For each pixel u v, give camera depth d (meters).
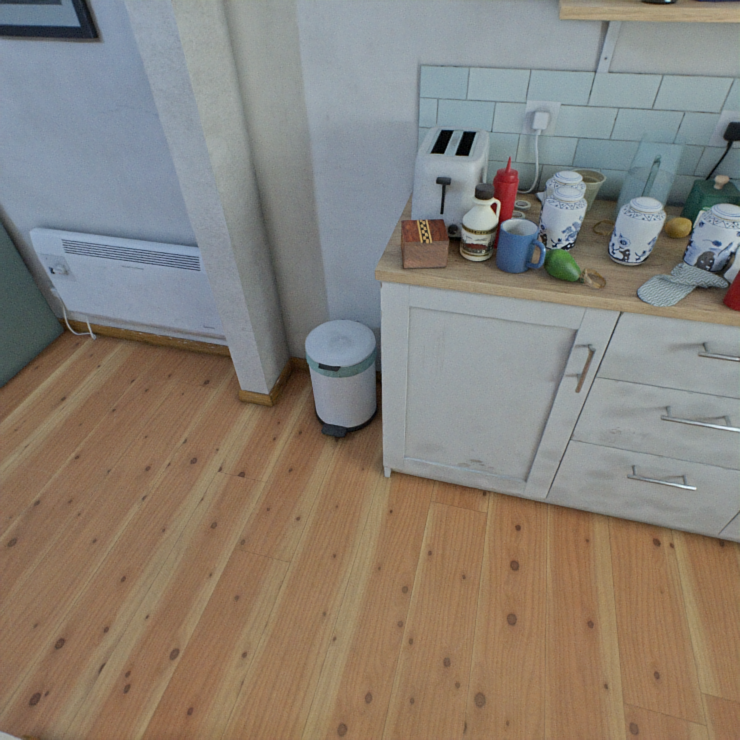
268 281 1.825
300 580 1.507
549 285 1.076
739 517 1.408
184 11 1.155
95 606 1.464
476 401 1.373
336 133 1.449
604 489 1.476
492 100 1.280
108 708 1.278
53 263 2.017
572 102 1.238
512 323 1.166
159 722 1.254
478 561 1.537
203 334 2.097
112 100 1.558
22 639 1.403
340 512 1.670
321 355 1.687
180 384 2.129
